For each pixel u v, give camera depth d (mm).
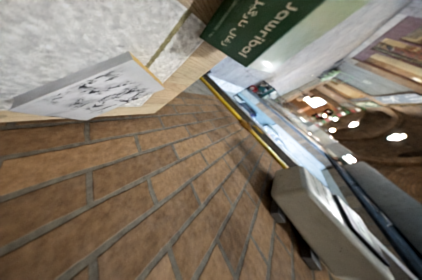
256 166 594
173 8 144
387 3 1940
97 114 235
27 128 231
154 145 359
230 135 686
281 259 317
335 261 330
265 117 2732
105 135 302
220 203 339
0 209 158
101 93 189
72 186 208
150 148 345
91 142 273
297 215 387
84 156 248
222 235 281
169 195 282
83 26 126
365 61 4474
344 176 1433
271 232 361
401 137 4001
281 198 416
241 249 282
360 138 6328
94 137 285
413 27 2631
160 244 215
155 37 168
